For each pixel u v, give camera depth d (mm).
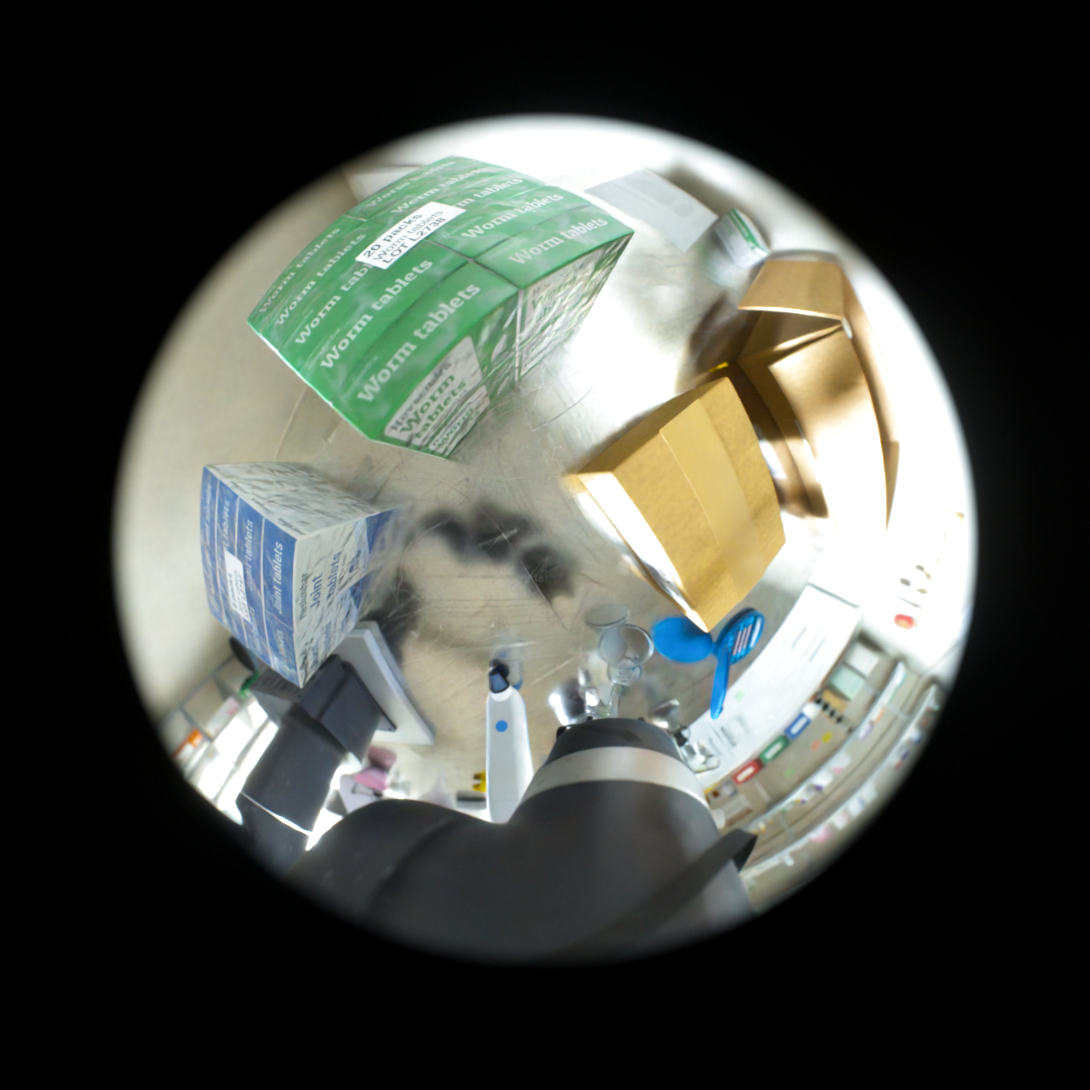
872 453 90
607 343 157
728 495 131
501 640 218
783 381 123
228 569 74
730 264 125
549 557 201
